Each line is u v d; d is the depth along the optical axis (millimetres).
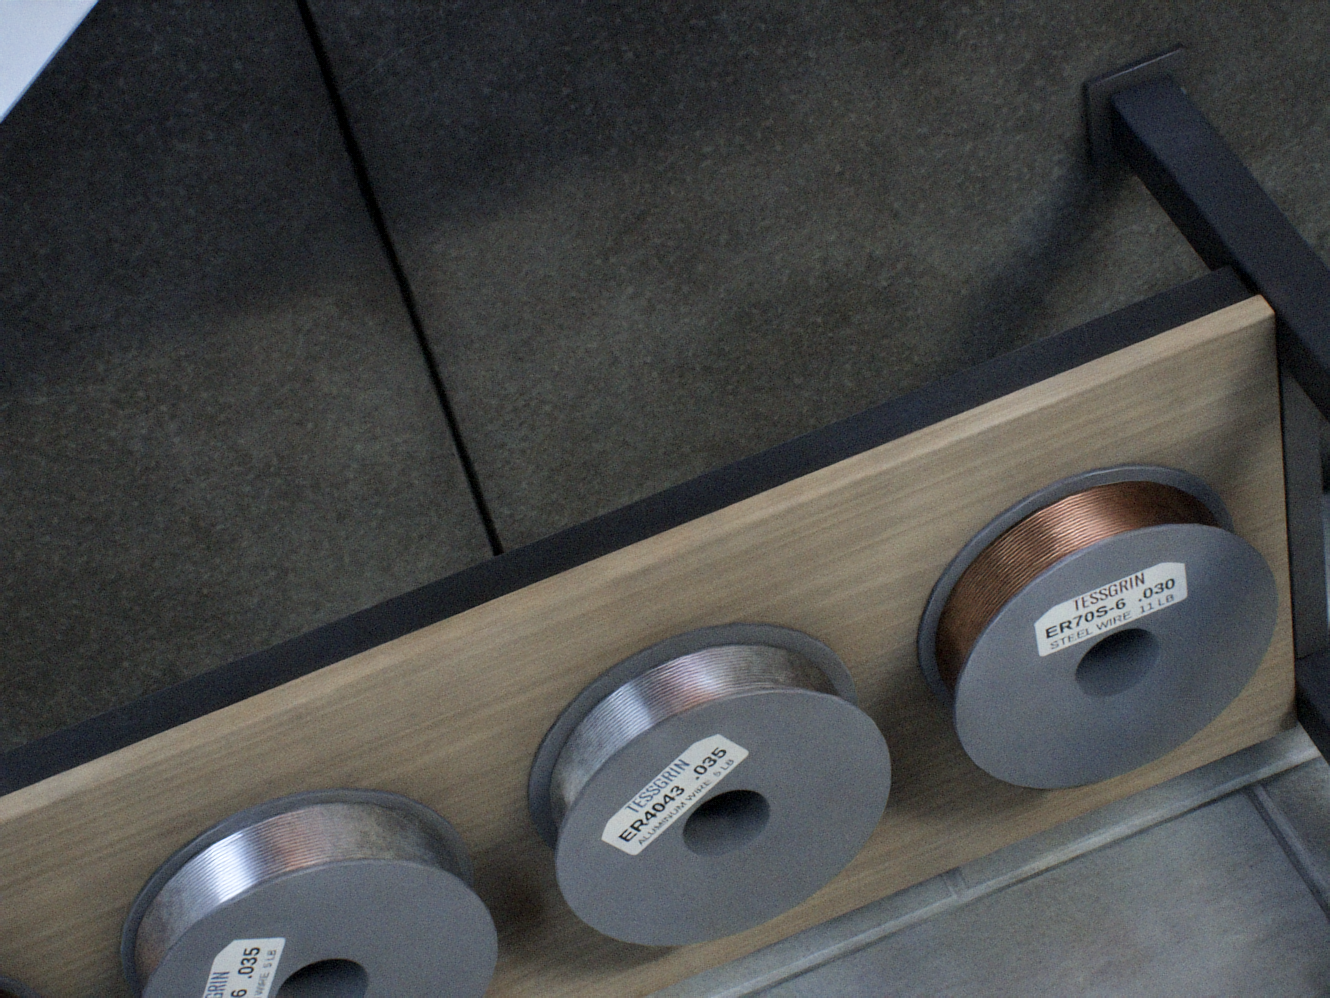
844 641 1569
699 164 1601
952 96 1631
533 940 1649
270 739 1467
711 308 1675
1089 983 1732
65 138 1452
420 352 1624
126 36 1426
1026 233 1721
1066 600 1522
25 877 1473
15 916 1489
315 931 1492
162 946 1487
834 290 1698
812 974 1777
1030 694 1565
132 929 1520
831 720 1522
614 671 1516
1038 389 1507
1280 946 1724
